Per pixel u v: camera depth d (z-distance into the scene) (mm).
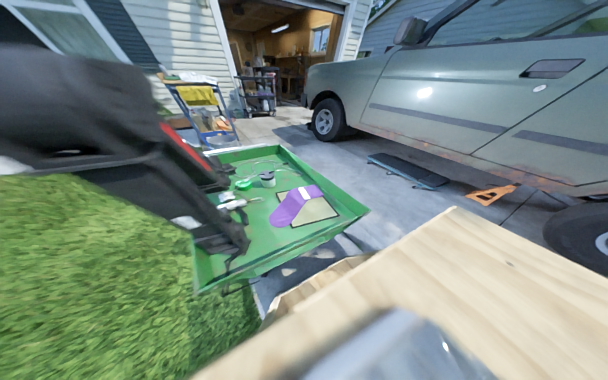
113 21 1782
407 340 116
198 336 571
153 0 1792
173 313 615
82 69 67
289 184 542
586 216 707
